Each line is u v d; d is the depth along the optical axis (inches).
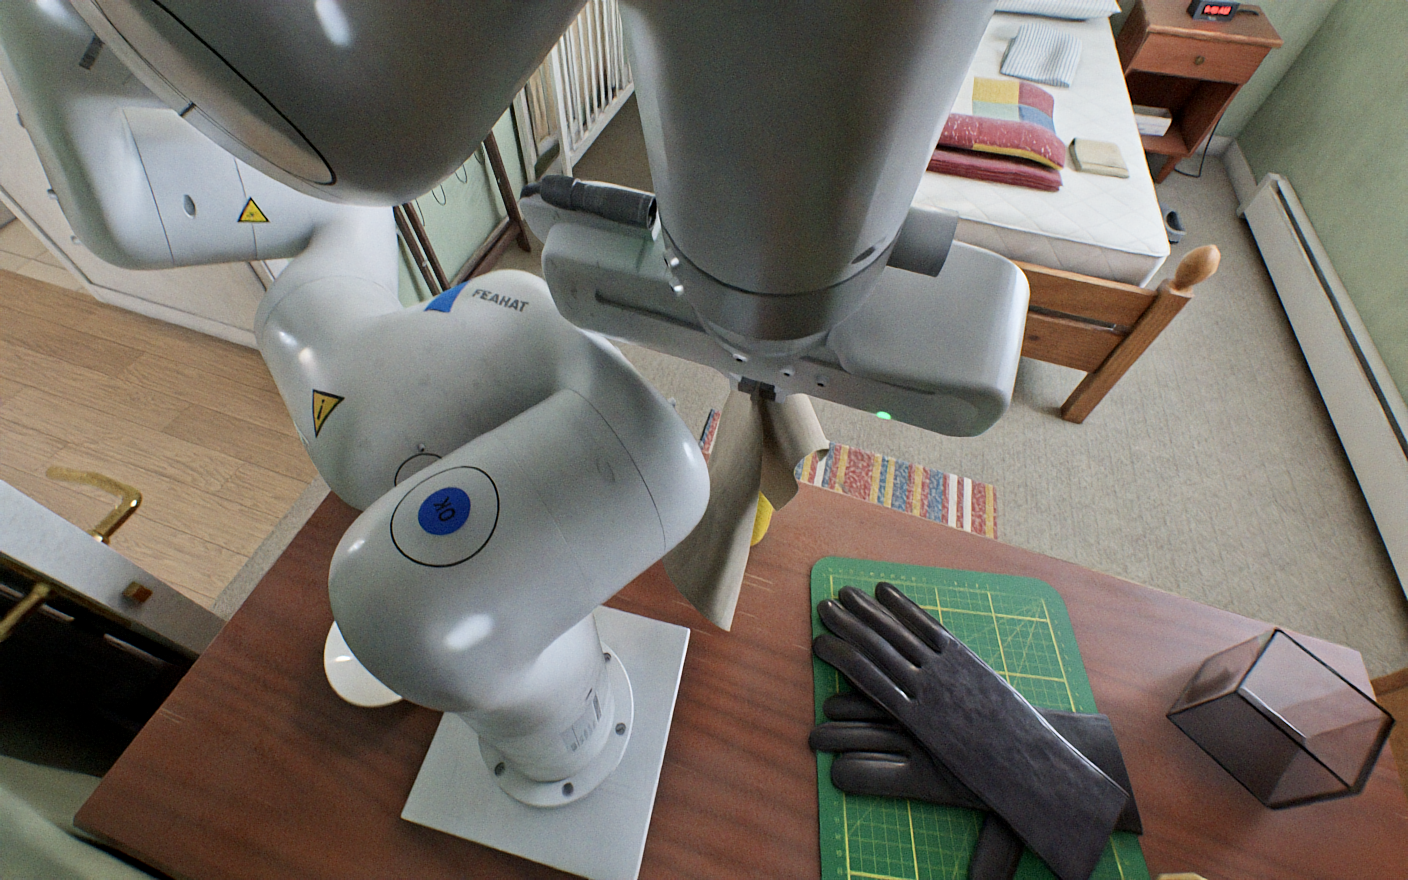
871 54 3.62
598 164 116.15
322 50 3.60
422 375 11.61
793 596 21.92
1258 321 91.90
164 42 3.81
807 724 19.38
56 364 83.85
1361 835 17.85
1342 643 63.01
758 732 19.23
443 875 16.98
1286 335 90.14
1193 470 75.52
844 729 18.91
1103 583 22.36
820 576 22.28
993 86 74.64
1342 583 66.93
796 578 22.34
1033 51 89.80
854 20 3.39
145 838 17.48
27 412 78.86
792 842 17.51
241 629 21.00
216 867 17.09
